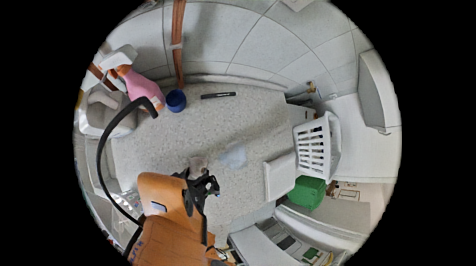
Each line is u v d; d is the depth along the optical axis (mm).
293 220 1043
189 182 186
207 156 308
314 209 917
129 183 167
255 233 1061
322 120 335
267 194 371
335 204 788
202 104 311
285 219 1240
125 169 168
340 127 536
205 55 195
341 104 474
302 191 1196
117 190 145
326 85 349
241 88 373
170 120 267
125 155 176
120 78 79
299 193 1252
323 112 703
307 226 737
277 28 102
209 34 121
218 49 182
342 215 413
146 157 222
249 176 361
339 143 522
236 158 345
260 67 287
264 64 268
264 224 1435
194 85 301
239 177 345
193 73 264
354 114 350
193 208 84
